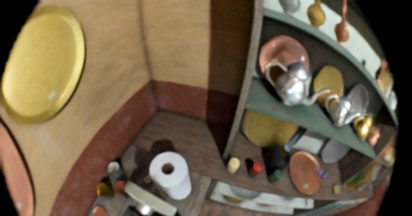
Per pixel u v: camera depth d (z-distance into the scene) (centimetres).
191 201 51.1
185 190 45.3
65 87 25.3
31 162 12.5
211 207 113.2
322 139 53.0
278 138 63.2
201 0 33.8
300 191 48.1
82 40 23.6
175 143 72.9
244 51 45.0
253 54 26.0
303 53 32.1
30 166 11.7
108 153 55.0
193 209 48.5
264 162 62.4
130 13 38.1
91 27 25.2
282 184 53.1
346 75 24.4
